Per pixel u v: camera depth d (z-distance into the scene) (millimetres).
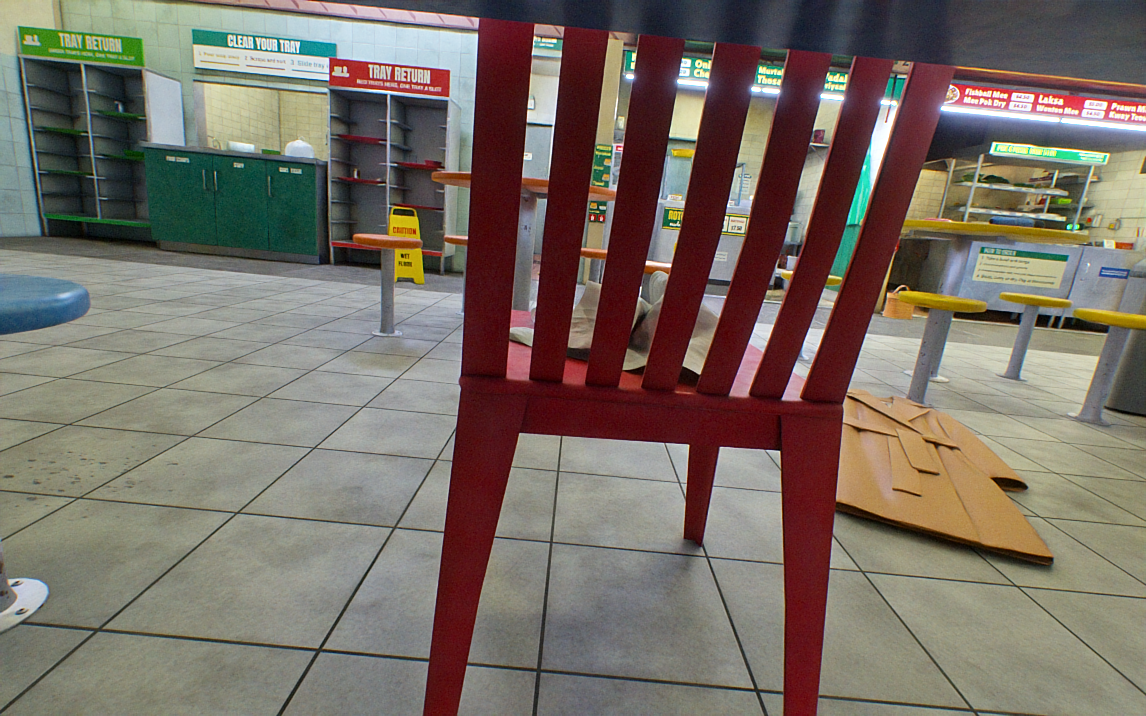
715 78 390
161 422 1362
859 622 883
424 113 4981
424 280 4481
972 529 1160
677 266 456
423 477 1216
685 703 699
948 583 1013
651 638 804
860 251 476
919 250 7974
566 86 403
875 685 758
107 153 4857
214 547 910
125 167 5060
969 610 941
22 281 722
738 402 544
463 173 2166
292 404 1563
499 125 428
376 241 2276
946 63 333
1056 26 267
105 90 4776
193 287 3184
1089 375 3207
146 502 1018
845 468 1396
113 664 674
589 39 388
